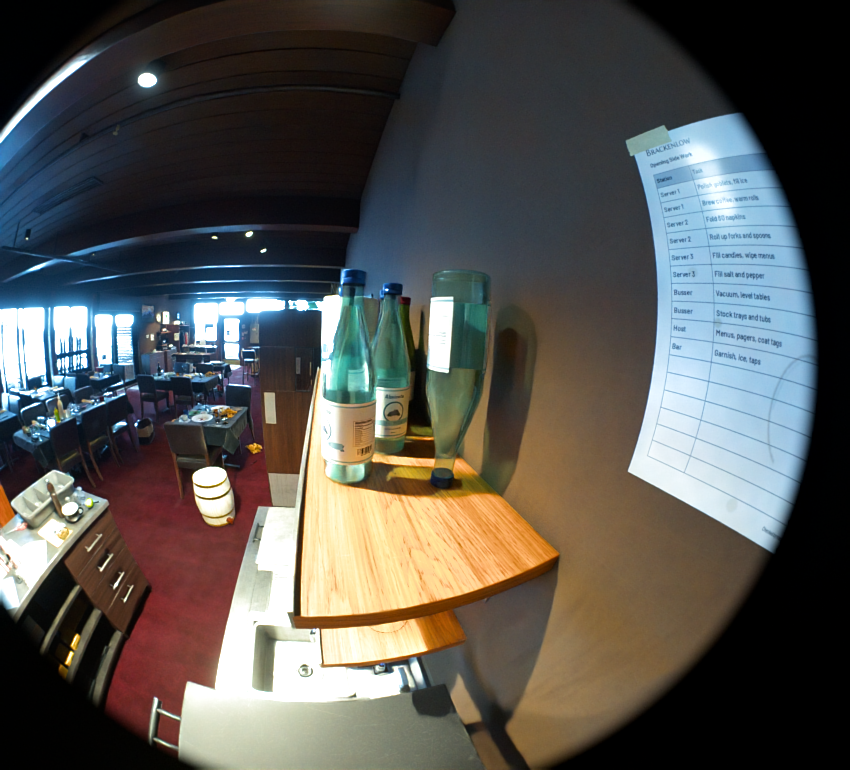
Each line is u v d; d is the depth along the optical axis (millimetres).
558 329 235
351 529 253
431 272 582
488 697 162
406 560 210
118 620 516
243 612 614
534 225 255
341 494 318
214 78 573
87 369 4120
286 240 3284
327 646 280
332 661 249
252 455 3477
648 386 131
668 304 110
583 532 168
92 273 2870
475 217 384
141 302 6183
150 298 6779
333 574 188
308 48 529
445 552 218
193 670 540
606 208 153
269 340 2201
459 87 349
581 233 190
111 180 1026
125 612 619
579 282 202
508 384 319
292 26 296
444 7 226
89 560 573
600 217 163
